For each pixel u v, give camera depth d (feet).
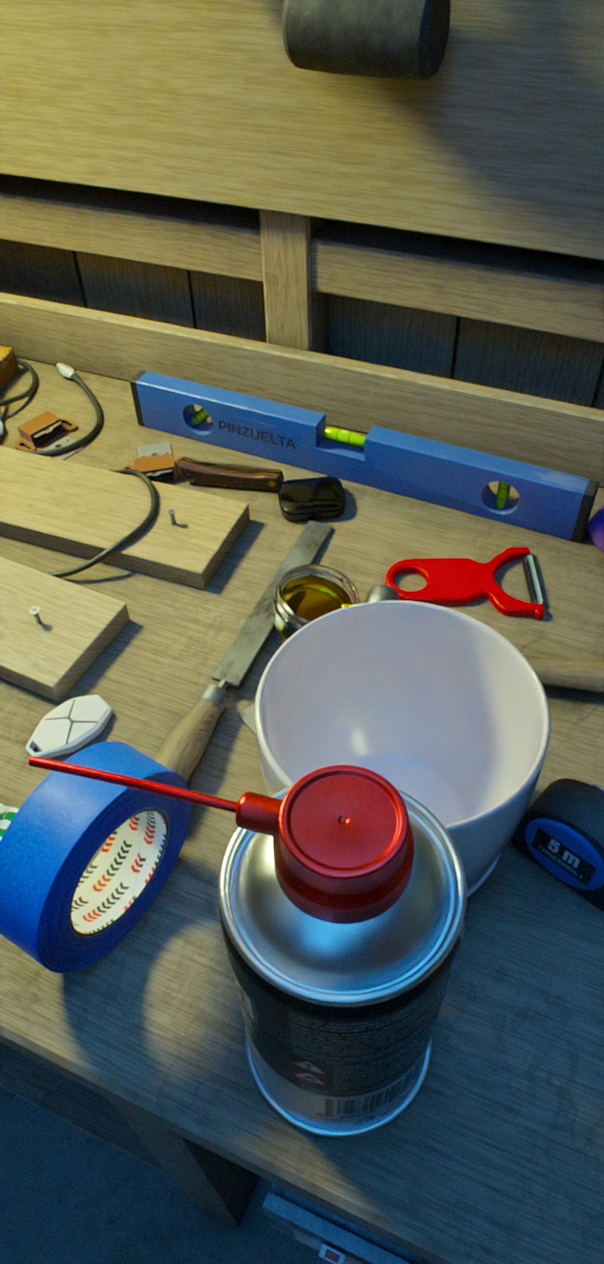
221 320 2.903
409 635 1.709
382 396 2.613
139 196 2.667
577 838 1.556
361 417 2.702
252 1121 1.444
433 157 2.066
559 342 2.468
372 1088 1.233
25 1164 3.978
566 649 2.115
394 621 1.683
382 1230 1.362
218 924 1.679
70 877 1.389
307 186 2.247
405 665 1.775
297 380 2.702
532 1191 1.360
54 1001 1.590
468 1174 1.379
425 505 2.499
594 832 1.540
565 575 2.287
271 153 2.222
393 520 2.460
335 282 2.471
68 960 1.503
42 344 3.045
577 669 1.982
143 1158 3.397
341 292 2.487
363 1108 1.316
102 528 2.383
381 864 0.892
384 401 2.623
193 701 2.050
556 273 2.223
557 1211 1.340
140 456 2.695
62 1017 1.570
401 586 2.282
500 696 1.661
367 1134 1.424
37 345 3.058
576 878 1.634
